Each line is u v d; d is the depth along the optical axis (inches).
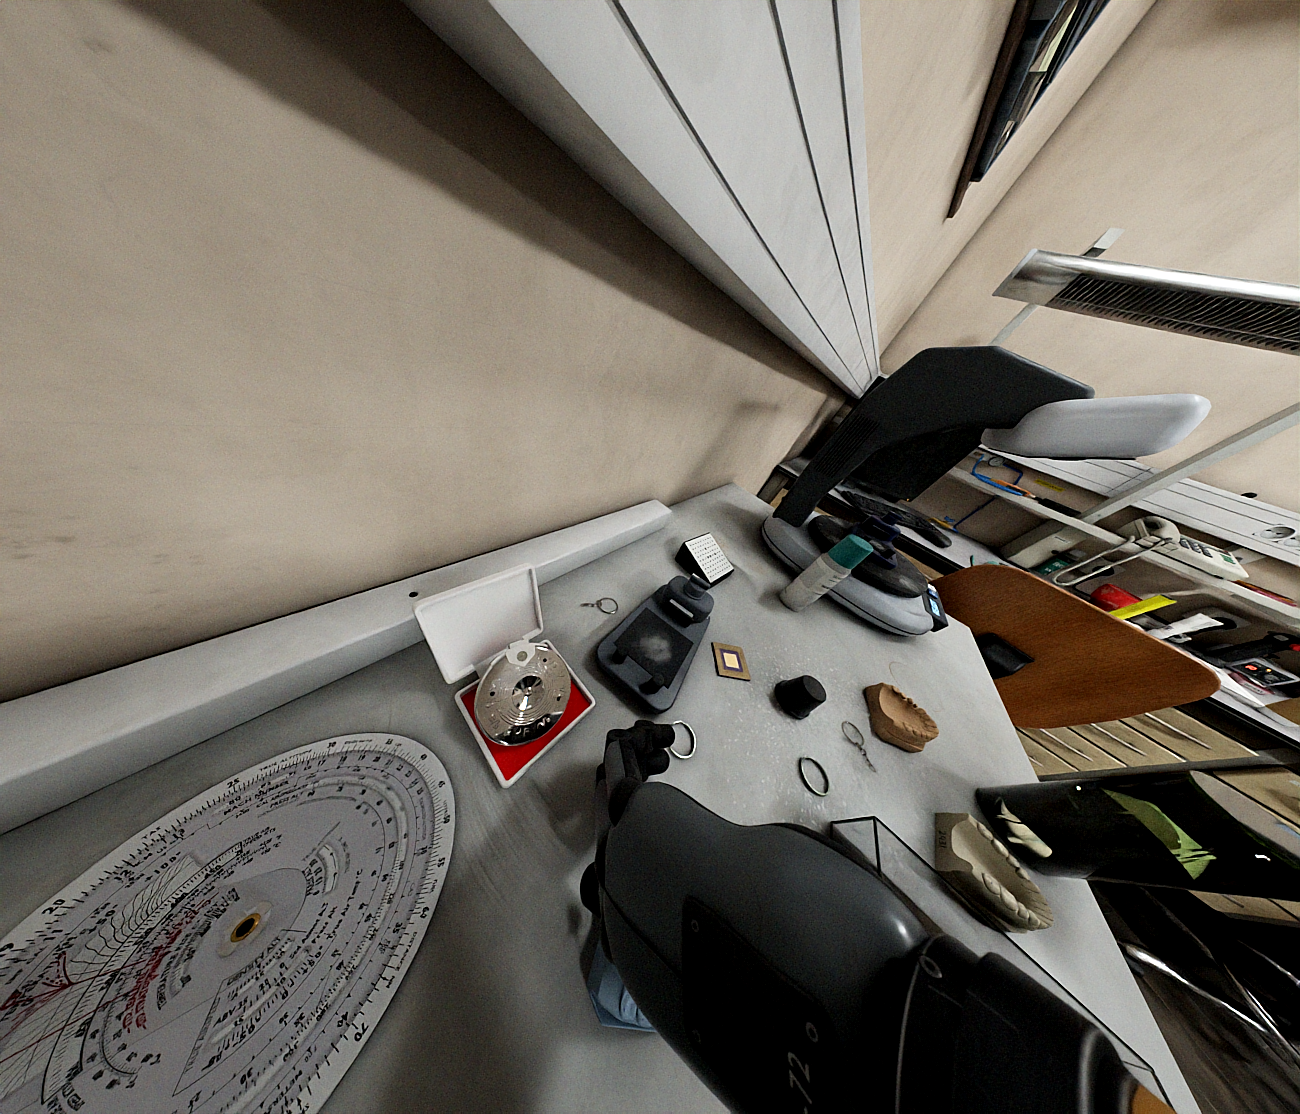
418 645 9.45
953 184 23.95
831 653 16.19
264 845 5.94
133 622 6.10
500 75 4.65
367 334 5.72
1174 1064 8.63
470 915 6.16
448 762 7.67
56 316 3.95
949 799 11.99
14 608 5.12
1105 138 36.09
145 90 3.58
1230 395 36.84
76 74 3.37
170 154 3.82
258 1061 4.71
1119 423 12.14
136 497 5.15
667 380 13.06
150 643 6.48
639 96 4.80
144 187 3.83
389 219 5.12
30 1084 4.32
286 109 4.10
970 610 25.76
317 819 6.33
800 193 8.76
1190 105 33.40
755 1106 2.88
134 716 5.76
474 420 8.08
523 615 9.93
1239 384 36.37
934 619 19.16
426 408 7.11
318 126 4.30
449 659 8.41
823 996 2.73
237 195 4.20
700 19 4.82
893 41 10.78
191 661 6.51
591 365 9.67
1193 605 43.27
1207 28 32.14
